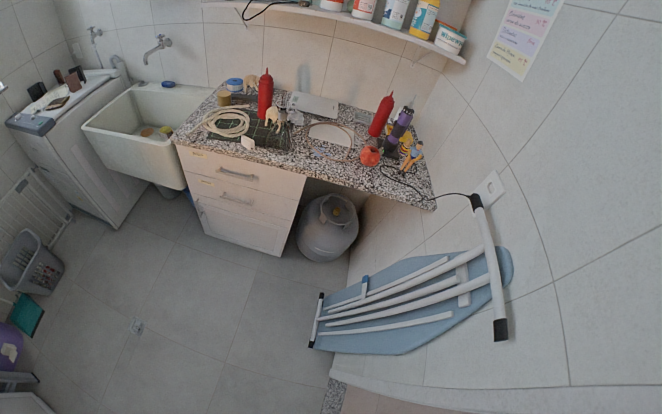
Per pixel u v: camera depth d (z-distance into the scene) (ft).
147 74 3.795
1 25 1.773
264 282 4.389
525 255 0.811
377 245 3.478
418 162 2.491
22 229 3.615
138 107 4.045
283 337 3.722
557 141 0.632
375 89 2.866
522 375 0.476
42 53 2.970
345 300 3.147
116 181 4.411
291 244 4.940
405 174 2.335
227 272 4.484
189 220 5.199
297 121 2.806
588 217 0.391
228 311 3.992
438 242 1.893
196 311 3.947
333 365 3.322
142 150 2.890
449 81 2.068
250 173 2.713
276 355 3.510
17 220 3.454
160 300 4.010
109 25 3.020
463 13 1.541
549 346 0.406
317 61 2.847
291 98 3.087
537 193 0.797
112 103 3.432
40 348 2.863
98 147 3.223
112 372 2.981
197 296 4.133
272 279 4.434
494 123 1.293
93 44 3.124
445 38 1.535
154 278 4.280
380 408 2.751
